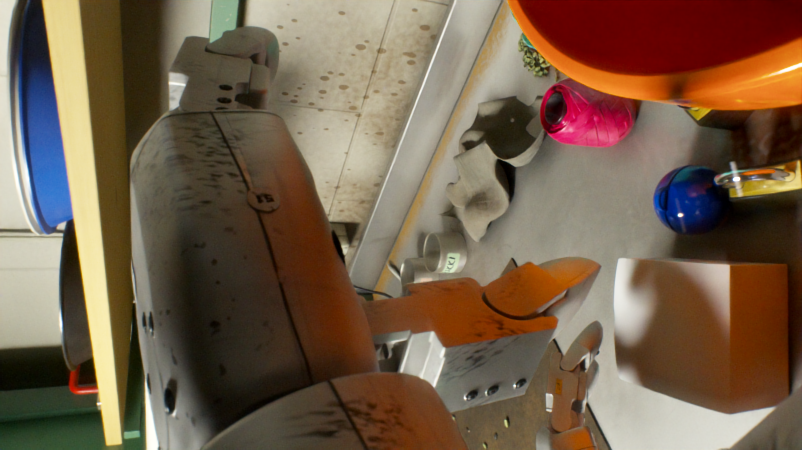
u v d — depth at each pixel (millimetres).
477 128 775
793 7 306
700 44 254
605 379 569
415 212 1022
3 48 671
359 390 88
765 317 392
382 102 878
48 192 525
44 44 484
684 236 486
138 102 770
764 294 392
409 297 138
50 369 1177
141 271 121
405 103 892
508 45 752
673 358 413
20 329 1058
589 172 599
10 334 1061
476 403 146
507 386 147
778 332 397
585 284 166
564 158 638
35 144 490
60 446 991
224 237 103
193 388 95
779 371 396
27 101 474
